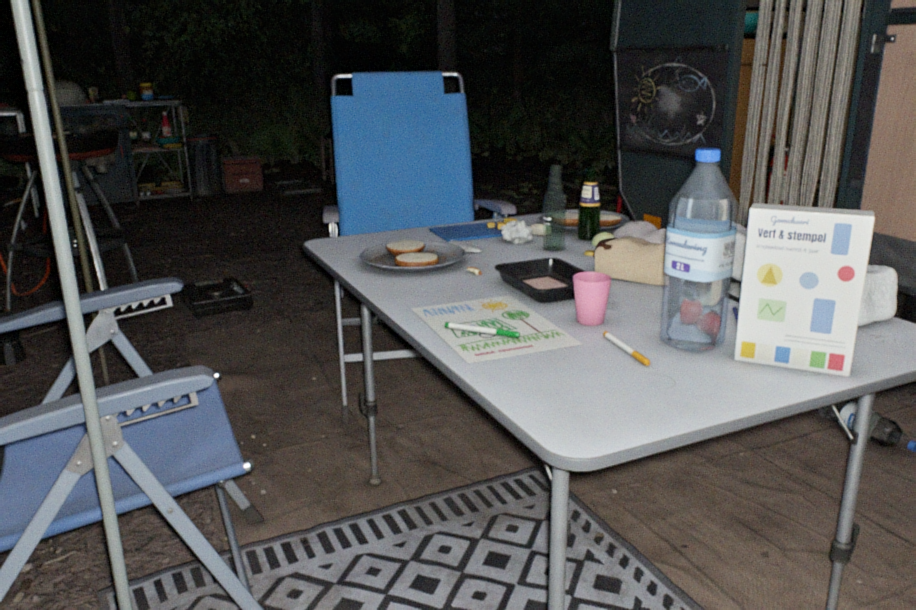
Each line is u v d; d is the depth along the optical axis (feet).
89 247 11.278
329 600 5.562
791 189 9.547
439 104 9.802
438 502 6.761
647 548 6.129
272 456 7.604
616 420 3.365
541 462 7.431
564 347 4.191
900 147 7.783
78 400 3.823
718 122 10.195
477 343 4.262
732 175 10.462
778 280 3.782
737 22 9.655
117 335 5.631
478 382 3.770
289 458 7.567
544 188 22.161
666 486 6.993
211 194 21.507
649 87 11.288
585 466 3.054
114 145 11.407
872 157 8.089
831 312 3.720
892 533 6.275
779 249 3.739
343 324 10.171
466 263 5.885
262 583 5.762
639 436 3.223
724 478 7.101
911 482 7.006
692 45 10.378
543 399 3.577
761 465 7.315
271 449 7.742
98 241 11.498
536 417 3.402
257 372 9.581
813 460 7.400
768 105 9.820
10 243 11.571
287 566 5.931
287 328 11.156
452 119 9.785
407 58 46.384
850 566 5.884
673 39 10.704
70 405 3.781
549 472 3.879
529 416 3.413
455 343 4.266
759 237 3.764
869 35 8.130
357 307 12.037
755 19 10.035
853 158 8.512
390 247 5.982
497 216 8.800
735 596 5.579
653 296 5.039
